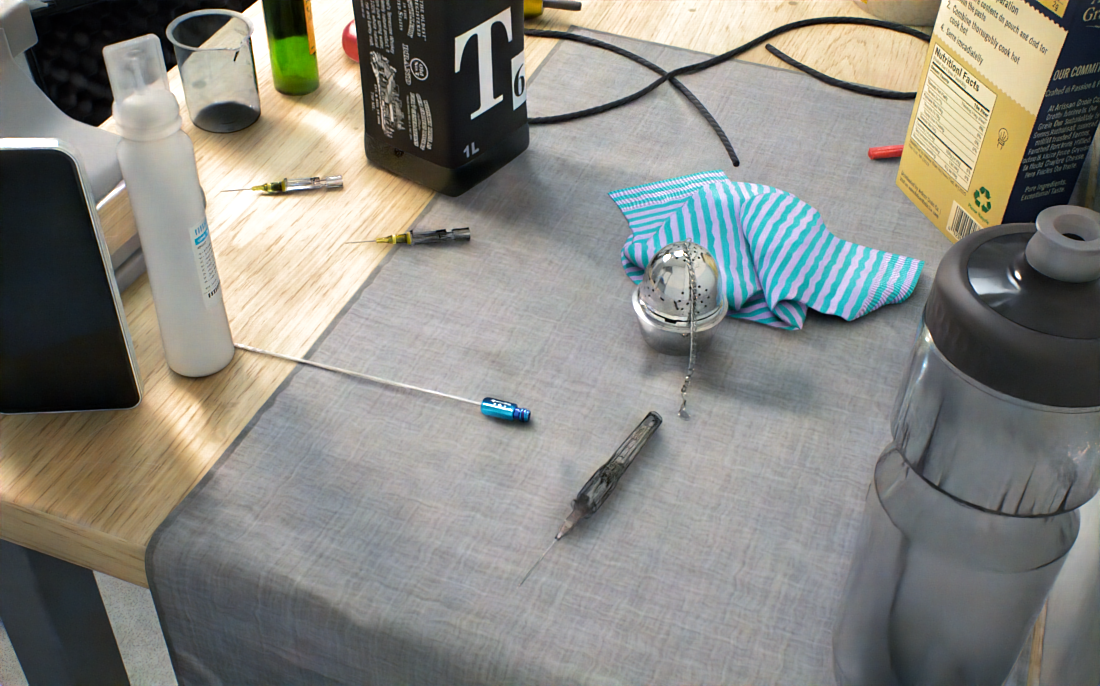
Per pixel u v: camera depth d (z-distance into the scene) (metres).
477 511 0.621
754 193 0.825
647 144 0.876
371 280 0.755
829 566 0.602
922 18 1.011
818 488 0.639
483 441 0.657
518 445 0.655
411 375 0.693
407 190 0.828
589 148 0.870
